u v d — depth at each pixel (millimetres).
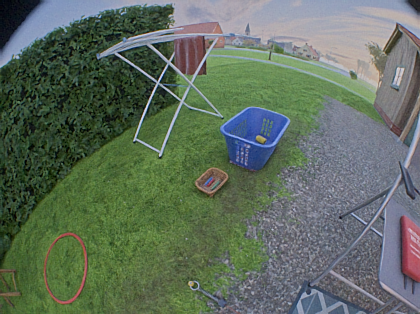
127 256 738
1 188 404
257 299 647
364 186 1112
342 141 1556
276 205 984
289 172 1172
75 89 824
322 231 865
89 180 1093
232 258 779
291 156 1293
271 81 3066
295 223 904
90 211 908
